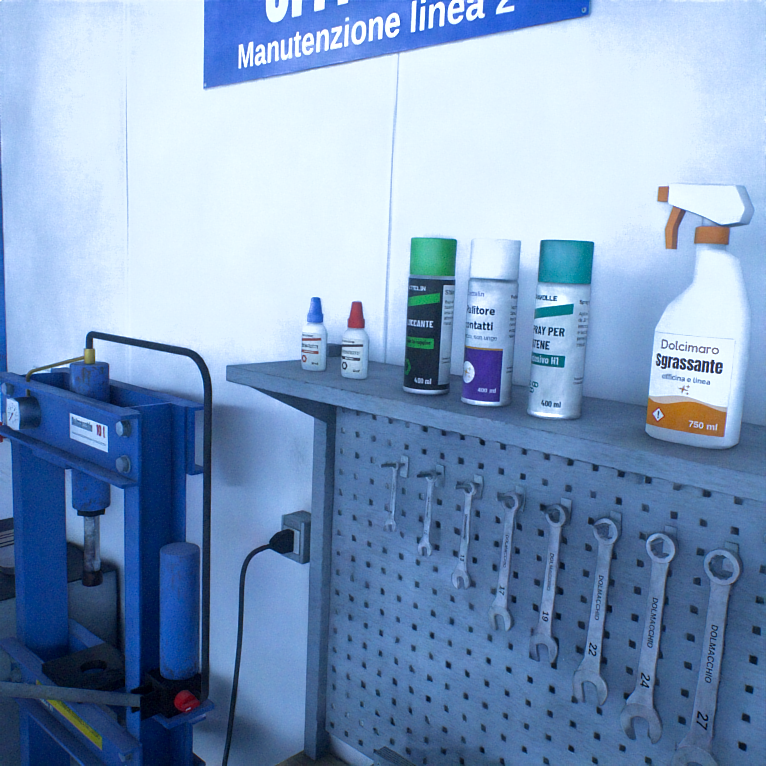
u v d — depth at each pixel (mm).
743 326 790
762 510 945
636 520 1057
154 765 1599
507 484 1194
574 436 842
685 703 1031
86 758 1611
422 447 1304
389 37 1320
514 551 1196
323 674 1517
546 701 1179
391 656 1394
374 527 1396
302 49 1465
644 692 1029
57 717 1736
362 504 1412
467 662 1276
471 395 1002
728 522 974
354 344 1165
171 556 1423
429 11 1259
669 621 1037
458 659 1289
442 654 1312
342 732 1500
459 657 1287
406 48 1297
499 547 1214
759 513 948
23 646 1842
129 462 1425
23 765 1918
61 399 1525
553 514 1144
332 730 1520
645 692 1028
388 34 1321
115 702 1391
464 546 1221
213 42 1645
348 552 1447
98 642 1876
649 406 852
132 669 1504
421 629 1339
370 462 1389
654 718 1020
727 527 975
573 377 923
